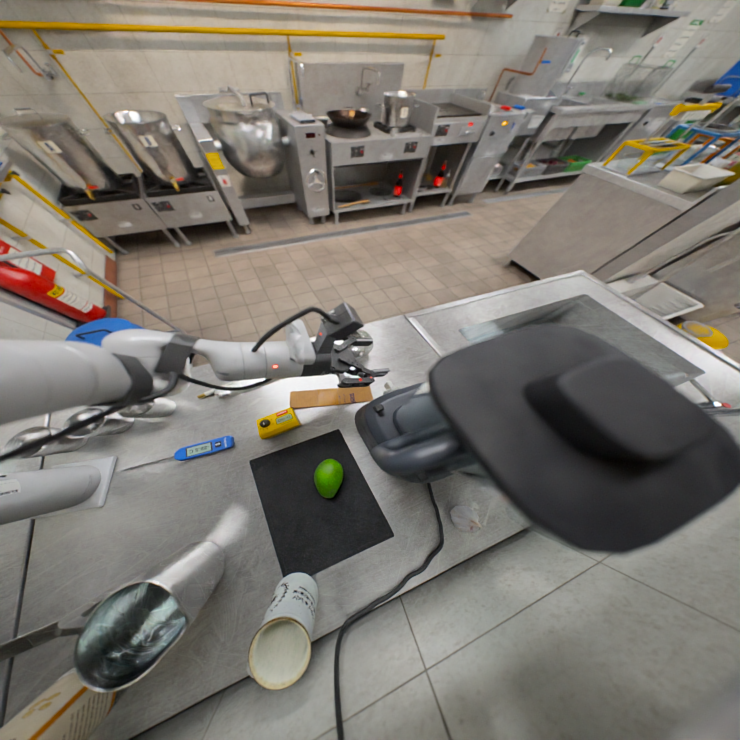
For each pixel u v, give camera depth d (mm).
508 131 2230
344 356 352
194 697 301
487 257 2308
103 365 165
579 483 109
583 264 1693
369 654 301
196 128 1758
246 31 1581
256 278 2023
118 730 286
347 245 2344
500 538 403
